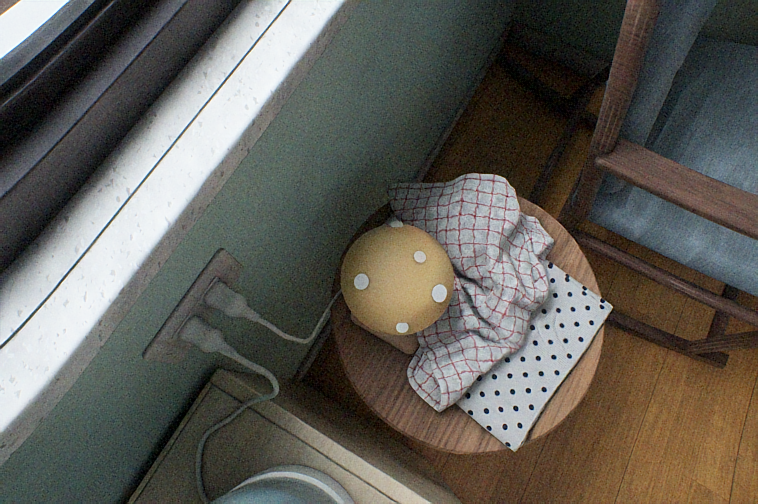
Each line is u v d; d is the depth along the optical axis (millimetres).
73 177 273
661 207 842
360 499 487
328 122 506
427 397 601
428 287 499
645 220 840
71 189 276
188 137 292
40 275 263
